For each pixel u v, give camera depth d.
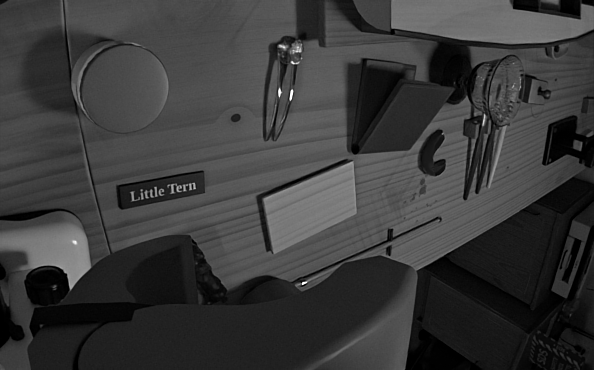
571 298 1.880
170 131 0.362
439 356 2.823
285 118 0.412
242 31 0.367
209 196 0.406
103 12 0.293
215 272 0.441
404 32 0.243
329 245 0.527
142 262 0.140
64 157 0.314
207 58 0.358
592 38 0.828
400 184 0.566
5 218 0.292
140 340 0.095
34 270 0.257
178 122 0.363
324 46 0.389
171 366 0.087
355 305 0.114
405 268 0.153
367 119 0.481
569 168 0.947
